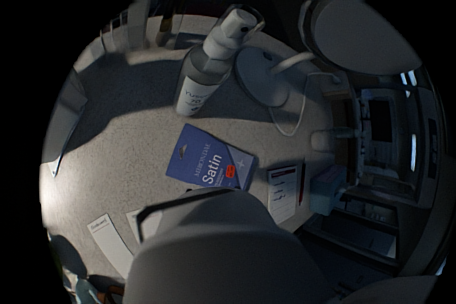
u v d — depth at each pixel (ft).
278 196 0.994
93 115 0.219
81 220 0.228
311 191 1.342
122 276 0.381
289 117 0.963
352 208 15.005
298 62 0.499
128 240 0.433
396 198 2.779
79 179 0.221
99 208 0.321
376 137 3.440
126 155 0.397
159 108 0.447
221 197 0.212
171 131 0.511
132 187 0.438
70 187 0.170
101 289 0.234
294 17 2.854
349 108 3.710
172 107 0.484
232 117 0.683
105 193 0.344
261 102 0.735
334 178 1.200
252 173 0.836
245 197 0.236
